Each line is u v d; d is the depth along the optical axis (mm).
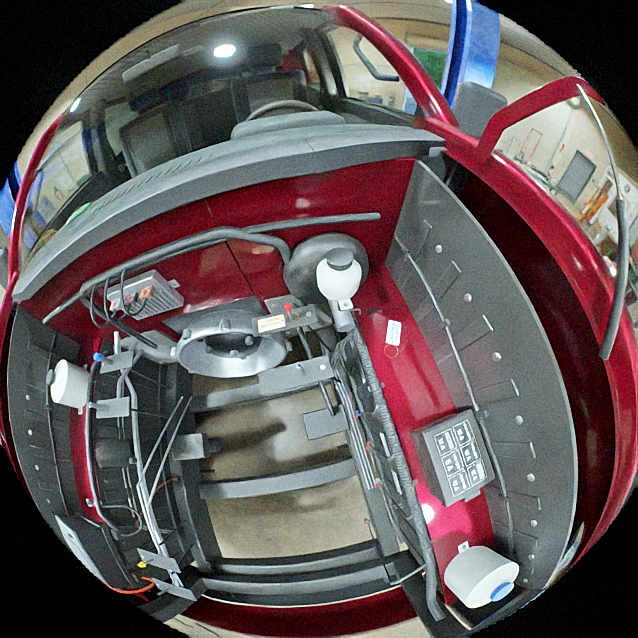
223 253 473
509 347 276
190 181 255
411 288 562
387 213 498
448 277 391
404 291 607
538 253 367
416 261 502
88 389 430
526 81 2069
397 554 508
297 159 282
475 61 423
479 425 368
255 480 789
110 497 319
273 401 1444
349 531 979
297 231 483
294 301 748
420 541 283
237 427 1342
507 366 284
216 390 1476
